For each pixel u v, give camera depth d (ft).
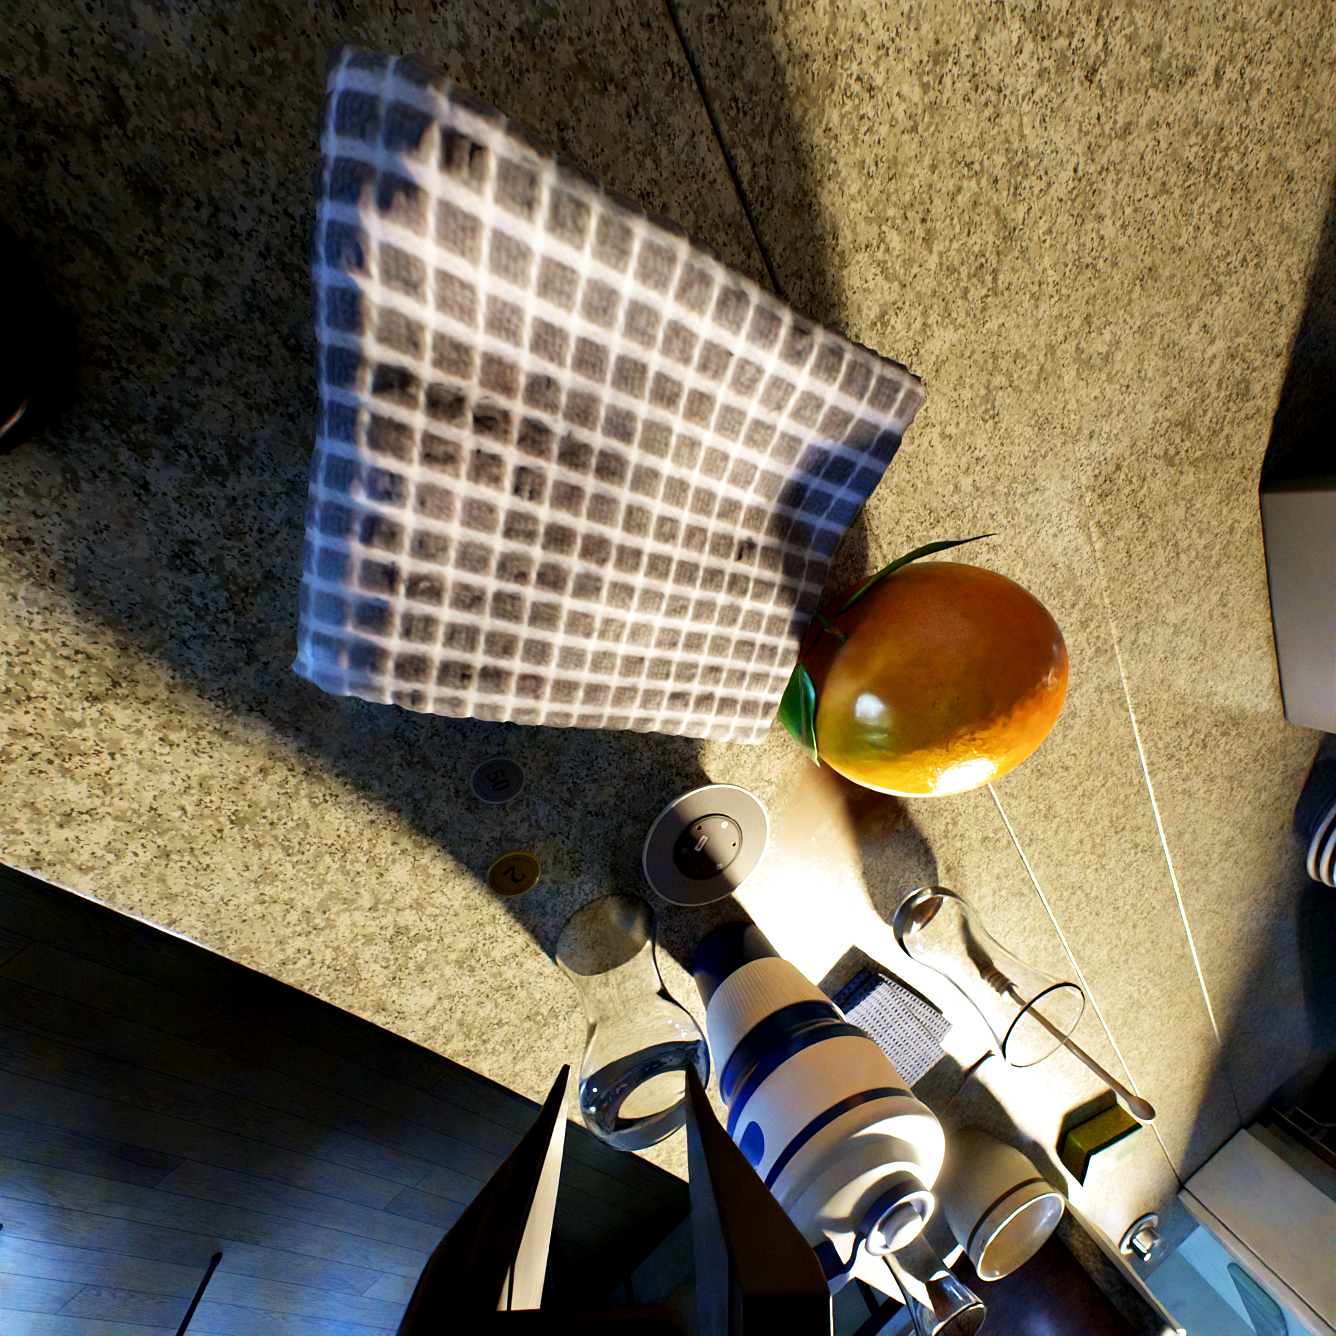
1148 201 0.827
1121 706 1.241
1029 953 1.476
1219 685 1.341
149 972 3.522
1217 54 0.788
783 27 0.602
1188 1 0.750
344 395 0.401
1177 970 1.821
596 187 0.391
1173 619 1.194
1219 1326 4.306
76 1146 3.741
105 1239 4.036
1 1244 3.790
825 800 1.019
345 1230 4.791
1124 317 0.881
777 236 0.663
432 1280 0.392
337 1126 4.411
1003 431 0.875
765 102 0.617
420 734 0.708
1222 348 0.974
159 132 0.478
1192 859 1.601
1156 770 1.380
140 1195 4.016
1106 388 0.917
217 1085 3.938
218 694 0.618
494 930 0.853
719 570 0.561
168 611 0.579
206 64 0.475
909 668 0.603
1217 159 0.844
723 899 1.013
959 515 0.901
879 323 0.743
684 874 0.867
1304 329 1.025
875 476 0.562
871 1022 1.273
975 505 0.906
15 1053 3.423
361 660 0.458
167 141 0.480
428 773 0.730
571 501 0.468
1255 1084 2.463
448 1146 4.903
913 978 1.327
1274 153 0.875
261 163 0.501
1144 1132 2.204
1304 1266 2.286
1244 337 0.983
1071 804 1.308
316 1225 4.662
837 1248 0.692
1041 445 0.911
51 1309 4.072
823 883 1.099
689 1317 6.031
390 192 0.365
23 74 0.448
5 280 0.448
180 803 0.642
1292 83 0.845
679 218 0.621
